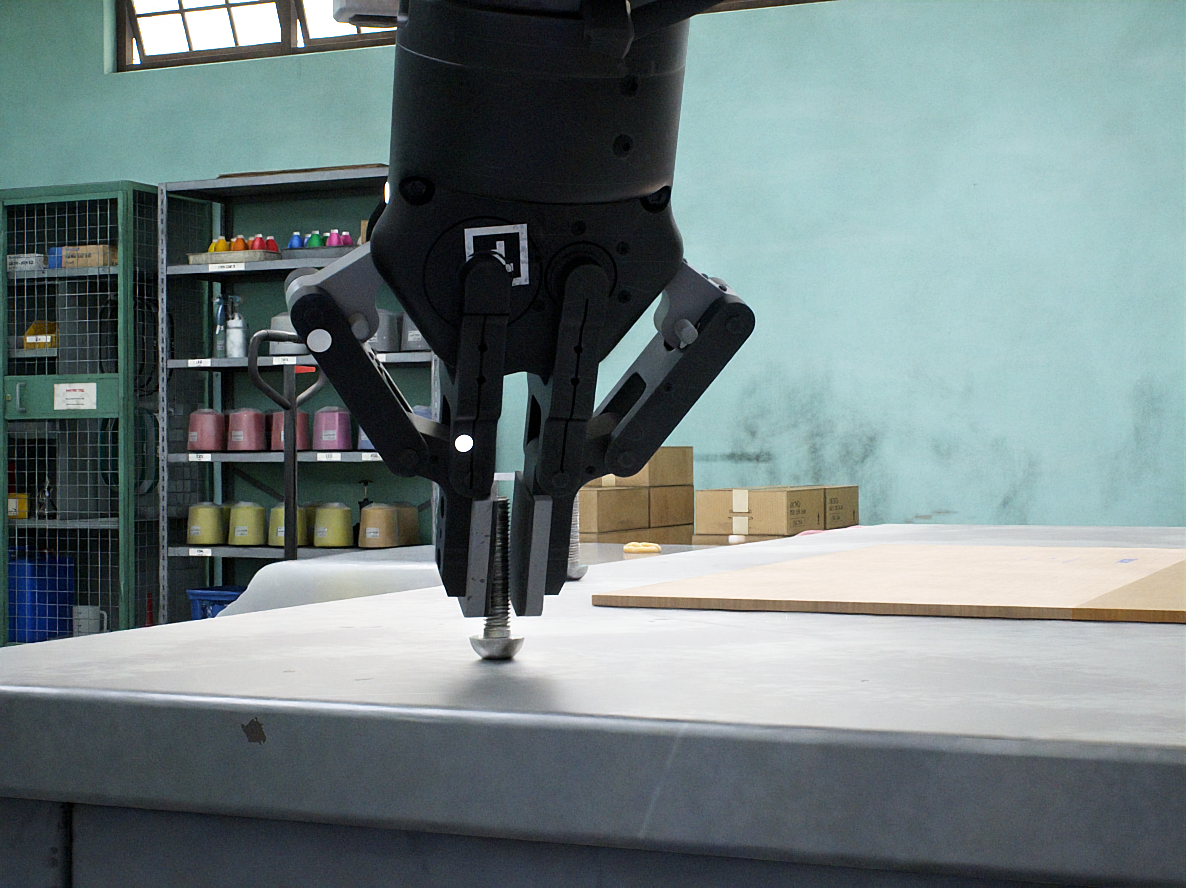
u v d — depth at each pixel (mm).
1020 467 6639
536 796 442
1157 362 6460
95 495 7811
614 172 484
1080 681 495
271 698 473
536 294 517
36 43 8311
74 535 8203
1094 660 544
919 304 6780
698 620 679
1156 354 6461
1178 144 6436
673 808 429
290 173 7276
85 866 528
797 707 448
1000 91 6671
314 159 7759
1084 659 547
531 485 544
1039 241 6616
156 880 519
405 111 492
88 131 8201
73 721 494
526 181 479
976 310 6701
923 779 407
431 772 453
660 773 430
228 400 7910
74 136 8230
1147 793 389
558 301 516
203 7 8090
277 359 7295
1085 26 6557
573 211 511
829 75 6913
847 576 841
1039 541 1244
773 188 6994
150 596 7814
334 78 7724
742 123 7042
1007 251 6659
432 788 453
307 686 493
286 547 5750
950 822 404
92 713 491
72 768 494
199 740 479
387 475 7622
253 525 7414
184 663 548
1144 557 976
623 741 434
